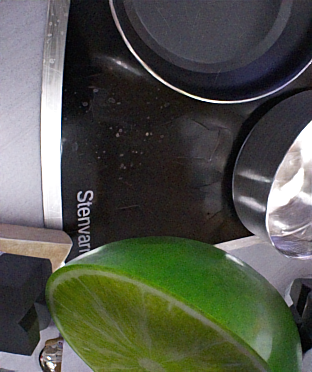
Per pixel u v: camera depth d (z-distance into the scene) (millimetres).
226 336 54
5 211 302
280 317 62
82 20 262
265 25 349
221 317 54
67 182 321
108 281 61
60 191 321
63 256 320
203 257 64
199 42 321
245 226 456
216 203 431
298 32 357
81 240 355
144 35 289
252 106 395
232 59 348
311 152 474
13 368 378
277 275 575
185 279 57
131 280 57
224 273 62
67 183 321
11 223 310
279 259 558
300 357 63
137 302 60
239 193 414
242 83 348
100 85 297
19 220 313
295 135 362
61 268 66
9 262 72
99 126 314
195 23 310
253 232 453
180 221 413
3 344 67
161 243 66
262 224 405
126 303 62
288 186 479
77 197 333
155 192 378
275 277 575
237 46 344
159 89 328
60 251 315
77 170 321
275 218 494
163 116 343
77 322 74
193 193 405
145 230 393
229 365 58
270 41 358
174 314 57
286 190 480
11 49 246
